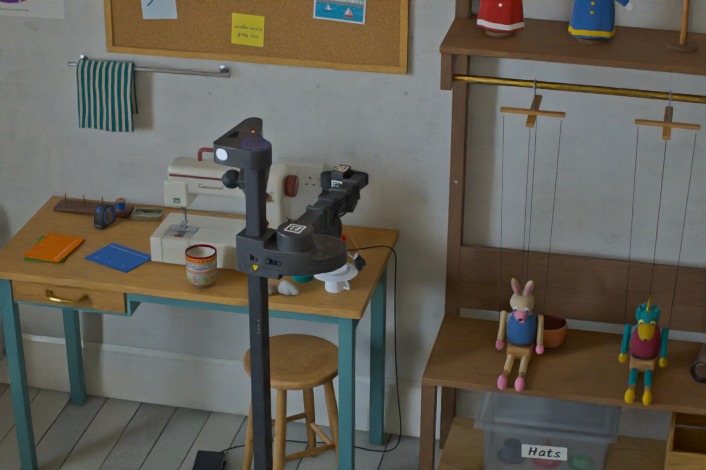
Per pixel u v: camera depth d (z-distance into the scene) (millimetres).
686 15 3957
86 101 4598
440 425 4826
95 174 4777
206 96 4572
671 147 4324
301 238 3550
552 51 3967
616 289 4479
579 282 4495
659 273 4426
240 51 4471
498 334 4402
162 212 4662
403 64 4373
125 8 4488
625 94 3959
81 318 5035
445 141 4470
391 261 4686
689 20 4147
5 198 4891
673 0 4132
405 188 4566
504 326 4386
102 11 4520
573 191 4452
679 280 4421
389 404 4895
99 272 4347
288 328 4875
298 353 4516
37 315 5070
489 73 4346
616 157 4375
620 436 4716
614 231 4480
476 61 4338
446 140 4468
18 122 4754
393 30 4339
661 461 4591
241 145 3506
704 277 4400
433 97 4416
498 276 4545
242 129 3597
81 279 4308
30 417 4642
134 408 5071
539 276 4515
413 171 4535
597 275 4472
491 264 4532
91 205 4722
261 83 4514
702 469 4328
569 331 4552
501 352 4442
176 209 4726
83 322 5041
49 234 4548
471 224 4572
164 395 5074
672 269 4411
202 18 4449
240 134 3569
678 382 4290
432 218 4591
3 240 4965
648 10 4160
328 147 4561
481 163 4476
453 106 4334
